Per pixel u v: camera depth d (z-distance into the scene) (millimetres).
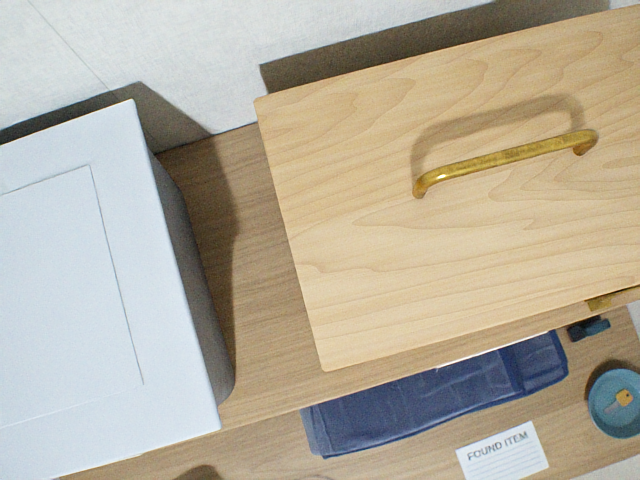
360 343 313
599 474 1198
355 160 334
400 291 318
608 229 318
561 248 317
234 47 359
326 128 339
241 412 428
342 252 324
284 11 337
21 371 311
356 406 780
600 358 867
